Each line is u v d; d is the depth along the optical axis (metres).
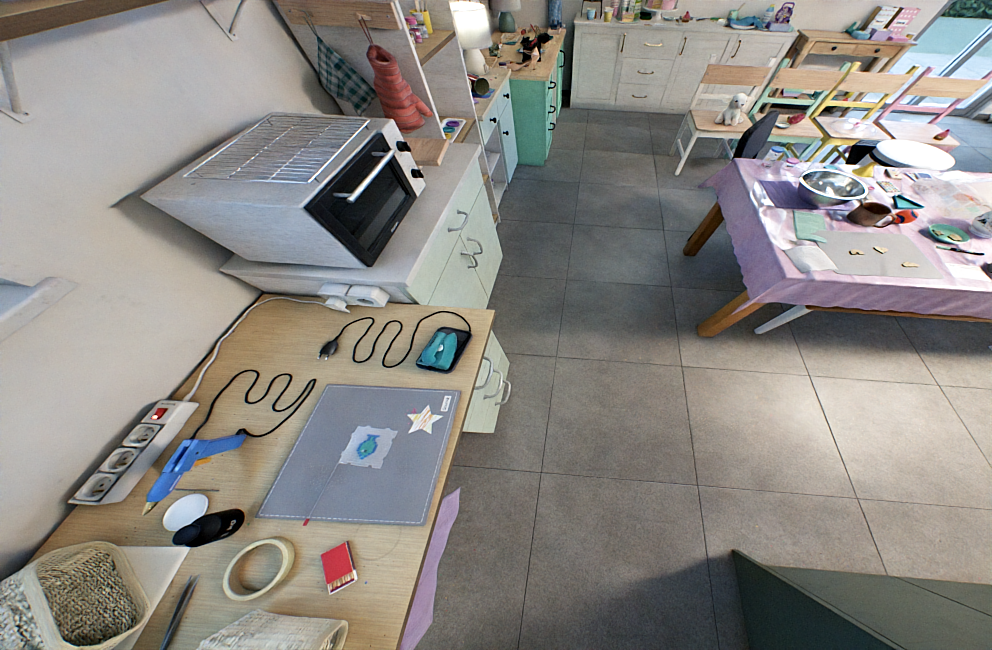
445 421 0.667
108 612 0.489
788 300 1.112
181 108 0.663
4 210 0.473
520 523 1.138
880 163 1.602
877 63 2.921
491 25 2.473
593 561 1.079
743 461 1.282
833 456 1.302
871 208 1.146
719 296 1.804
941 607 0.775
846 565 1.090
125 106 0.583
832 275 0.981
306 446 0.631
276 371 0.736
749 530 1.143
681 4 2.692
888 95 2.178
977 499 1.222
